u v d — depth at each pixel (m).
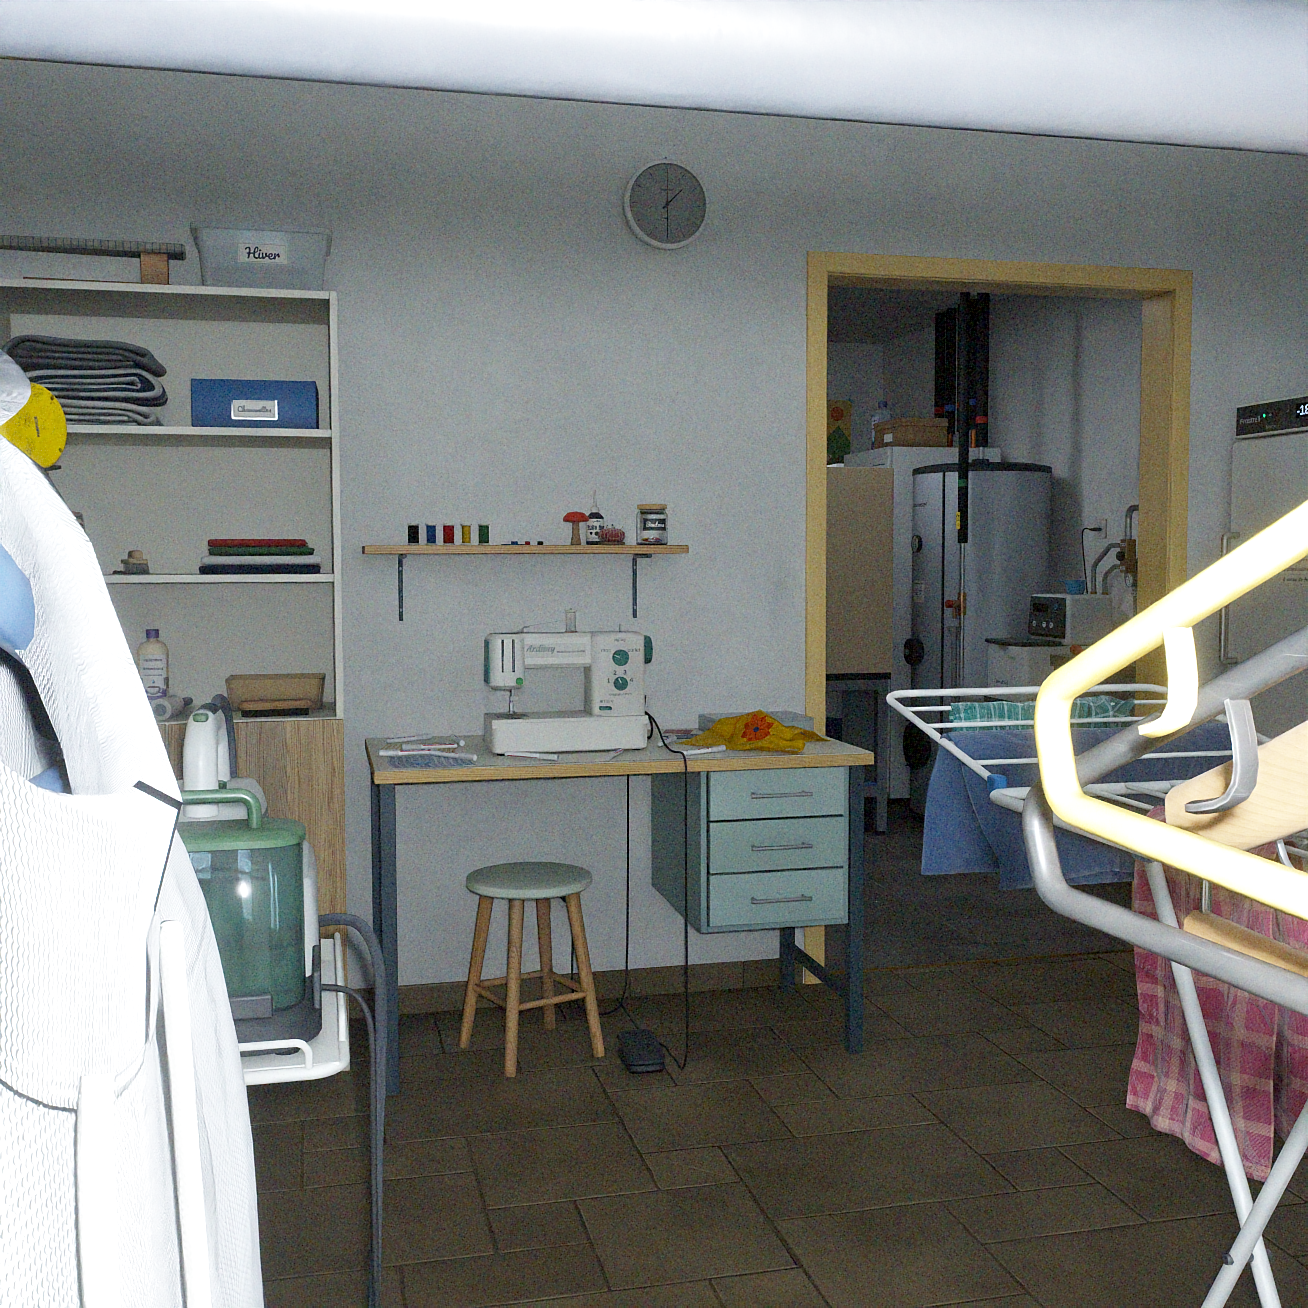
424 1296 2.357
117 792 0.215
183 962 0.246
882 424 7.151
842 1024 3.725
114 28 0.194
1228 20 0.229
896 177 4.011
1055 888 0.447
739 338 3.930
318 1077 1.239
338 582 3.325
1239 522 4.233
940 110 0.226
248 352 3.602
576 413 3.835
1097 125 0.233
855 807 3.462
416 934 3.816
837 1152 2.923
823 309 3.968
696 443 3.919
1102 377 6.211
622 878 3.943
